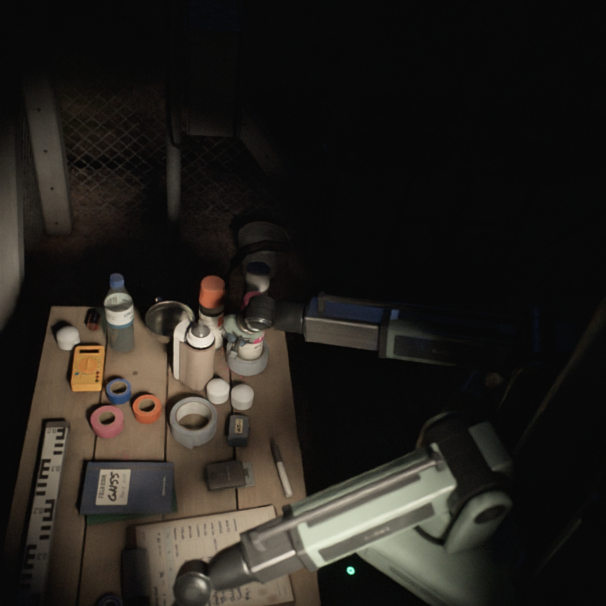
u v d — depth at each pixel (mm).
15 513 1453
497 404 1368
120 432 1626
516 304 3318
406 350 1367
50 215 3188
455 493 1068
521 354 1282
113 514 1463
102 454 1578
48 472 1501
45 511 1437
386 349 1377
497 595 1115
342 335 1392
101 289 3050
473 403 1397
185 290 3031
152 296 2973
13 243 2249
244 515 1507
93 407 1666
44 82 2740
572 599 1097
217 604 1364
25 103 2797
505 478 1072
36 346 2777
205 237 3392
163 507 1474
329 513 1091
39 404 1653
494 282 3412
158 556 1419
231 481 1550
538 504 1245
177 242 2620
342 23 5232
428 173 2941
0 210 2225
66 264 3136
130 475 1518
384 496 1087
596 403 1071
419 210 3074
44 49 2651
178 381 1754
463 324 1337
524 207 3128
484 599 1107
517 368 1287
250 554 1094
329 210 3061
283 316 1409
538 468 1217
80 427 1622
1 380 2314
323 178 2937
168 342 1773
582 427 1112
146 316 1794
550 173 4650
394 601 1943
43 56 2666
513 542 1186
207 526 1478
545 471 1212
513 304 3314
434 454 1077
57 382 1706
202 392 1738
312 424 2669
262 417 1706
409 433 2695
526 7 2747
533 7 2750
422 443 1147
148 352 1810
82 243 3251
